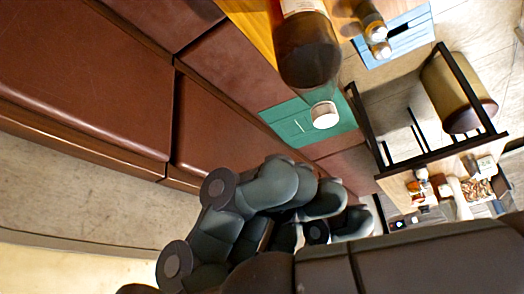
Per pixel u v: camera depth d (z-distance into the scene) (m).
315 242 0.130
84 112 0.555
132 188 0.697
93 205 0.593
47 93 0.496
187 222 0.815
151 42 0.879
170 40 0.882
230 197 0.094
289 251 0.126
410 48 1.000
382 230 3.572
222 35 0.892
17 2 0.483
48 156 0.543
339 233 0.123
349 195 2.273
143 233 0.677
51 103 0.498
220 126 0.984
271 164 0.092
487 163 1.404
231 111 1.091
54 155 0.554
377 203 3.977
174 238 0.753
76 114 0.538
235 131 1.062
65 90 0.532
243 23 0.558
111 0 0.729
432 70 1.733
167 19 0.813
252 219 0.113
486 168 1.401
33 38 0.500
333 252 0.054
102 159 0.614
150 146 0.680
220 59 0.980
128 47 0.730
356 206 0.121
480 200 1.673
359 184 2.369
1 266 0.402
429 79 1.759
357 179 2.251
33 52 0.493
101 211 0.604
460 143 1.374
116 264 0.591
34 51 0.495
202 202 0.100
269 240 0.127
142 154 0.675
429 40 0.971
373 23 0.507
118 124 0.621
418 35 0.946
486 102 1.474
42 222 0.490
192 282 0.085
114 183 0.658
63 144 0.541
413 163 1.434
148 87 0.746
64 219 0.528
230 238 0.097
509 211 3.178
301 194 0.105
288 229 0.124
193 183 0.817
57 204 0.527
